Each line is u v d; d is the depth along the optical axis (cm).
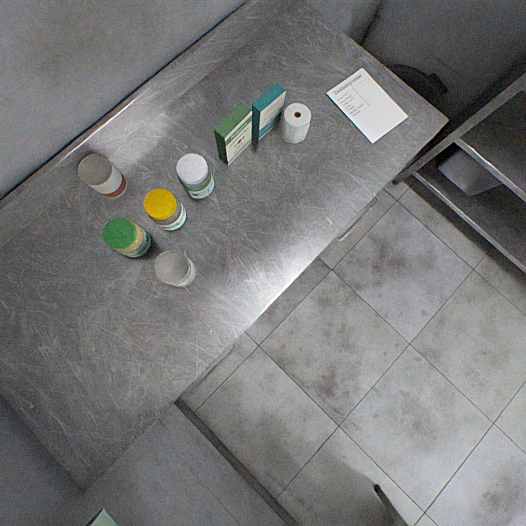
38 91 55.9
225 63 85.3
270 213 78.0
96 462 66.7
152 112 79.2
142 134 80.8
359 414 149.6
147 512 77.6
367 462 145.9
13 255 74.1
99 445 67.3
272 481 143.2
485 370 155.1
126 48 62.9
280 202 78.6
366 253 164.1
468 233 167.8
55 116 62.2
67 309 72.3
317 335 155.8
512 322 159.9
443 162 146.4
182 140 80.8
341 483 144.0
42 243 74.9
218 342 72.0
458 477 145.9
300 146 81.5
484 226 147.7
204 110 82.6
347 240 165.0
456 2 122.1
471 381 154.0
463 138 120.2
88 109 67.0
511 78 108.5
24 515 54.3
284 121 75.2
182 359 71.1
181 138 80.9
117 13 56.1
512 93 94.8
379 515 142.0
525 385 154.4
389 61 163.2
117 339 71.4
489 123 121.8
